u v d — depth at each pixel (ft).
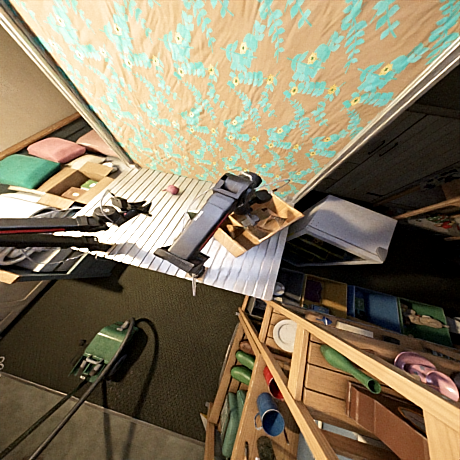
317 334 1.284
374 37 0.959
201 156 2.398
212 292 4.548
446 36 0.894
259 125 1.687
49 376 3.509
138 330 3.896
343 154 1.674
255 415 1.722
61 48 1.446
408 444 0.928
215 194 0.854
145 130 2.169
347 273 5.037
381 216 2.860
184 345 3.908
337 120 1.451
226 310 4.338
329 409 1.224
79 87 1.785
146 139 2.338
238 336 3.676
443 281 5.071
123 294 4.402
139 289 4.487
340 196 6.694
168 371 3.653
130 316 4.152
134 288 4.493
